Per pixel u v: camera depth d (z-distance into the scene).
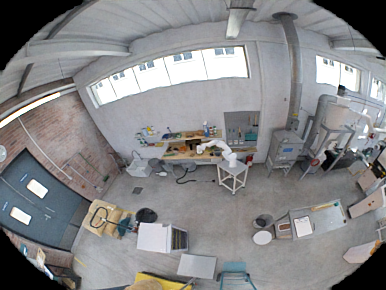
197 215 2.147
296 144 1.793
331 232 0.994
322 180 2.092
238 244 1.475
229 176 2.745
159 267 1.160
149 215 2.230
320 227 0.781
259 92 1.804
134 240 1.685
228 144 2.756
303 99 1.680
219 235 1.703
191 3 0.366
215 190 2.623
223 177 2.894
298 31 0.664
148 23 0.710
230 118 2.270
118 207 2.452
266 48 1.155
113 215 1.965
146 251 1.472
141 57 1.479
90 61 1.377
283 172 2.649
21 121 0.773
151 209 2.374
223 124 2.415
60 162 1.758
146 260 1.285
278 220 1.418
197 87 1.910
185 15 0.664
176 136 2.536
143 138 2.811
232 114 2.200
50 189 1.456
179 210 2.298
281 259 0.975
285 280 0.523
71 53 0.501
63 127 1.831
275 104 1.906
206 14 0.664
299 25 0.515
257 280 0.714
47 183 1.422
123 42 1.114
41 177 1.307
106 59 1.451
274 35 0.906
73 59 0.908
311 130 1.567
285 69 1.363
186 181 2.945
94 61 1.440
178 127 2.608
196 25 0.984
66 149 1.938
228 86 1.824
